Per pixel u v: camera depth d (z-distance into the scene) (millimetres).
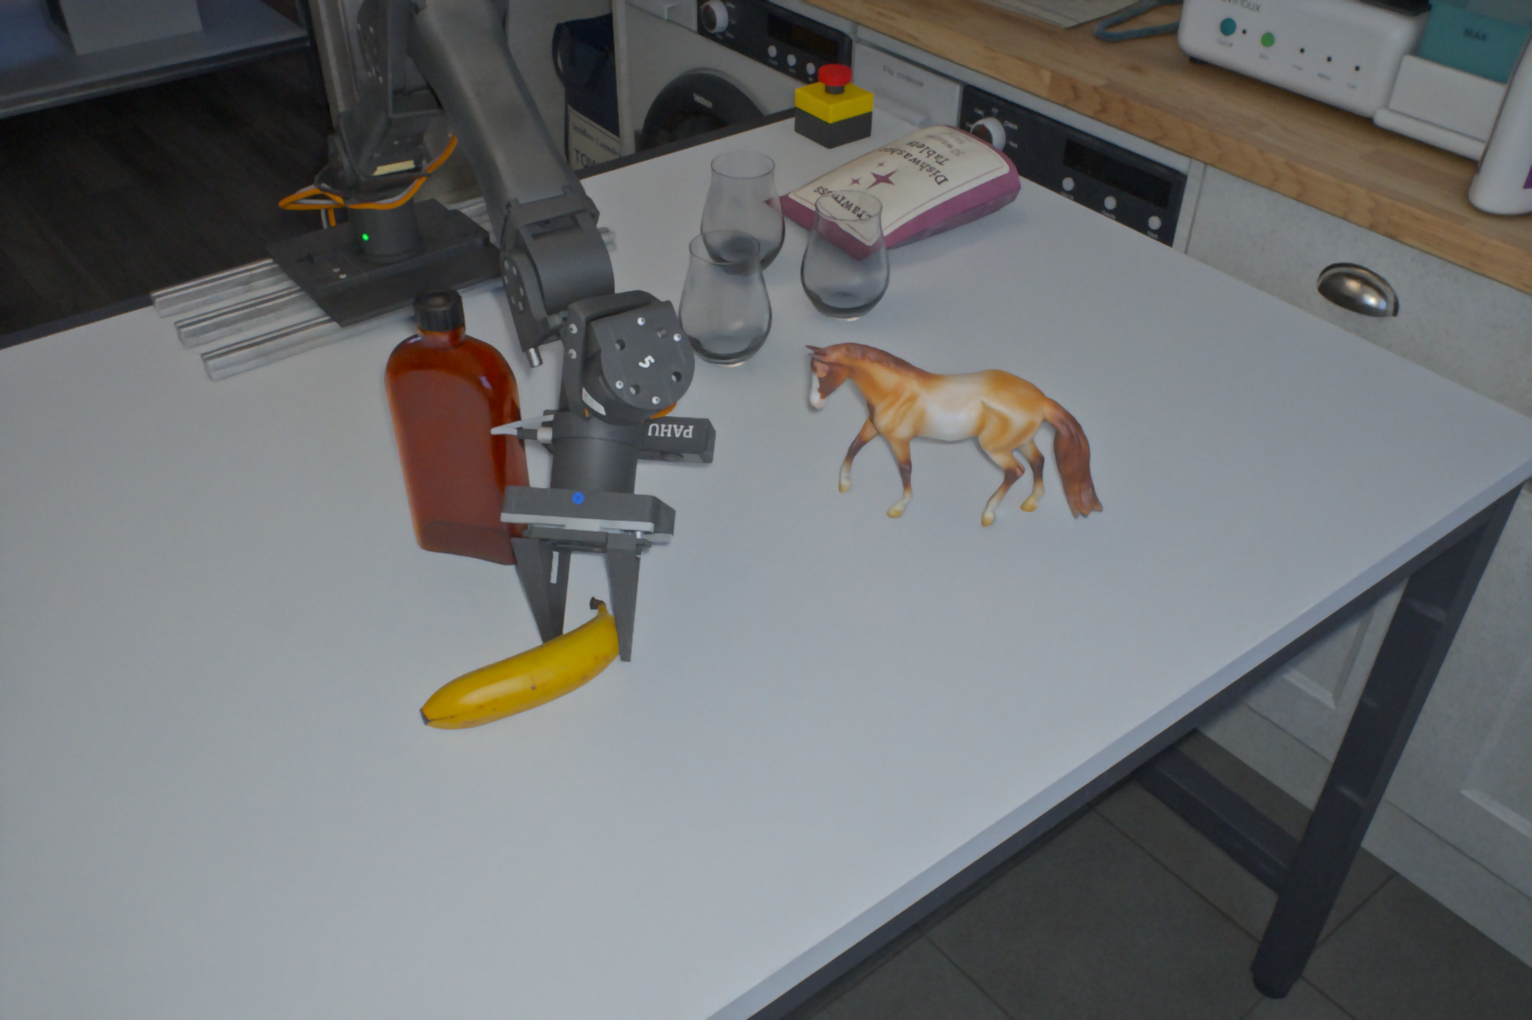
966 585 997
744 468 1107
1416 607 1282
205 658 927
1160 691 914
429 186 2951
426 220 1370
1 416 1152
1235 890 1798
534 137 903
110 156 3578
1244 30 1576
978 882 1803
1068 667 931
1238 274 1594
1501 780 1590
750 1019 778
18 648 932
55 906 770
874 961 1707
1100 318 1305
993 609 976
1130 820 1888
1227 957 1718
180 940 753
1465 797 1629
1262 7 1548
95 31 3509
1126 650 945
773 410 1174
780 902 778
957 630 959
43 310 2946
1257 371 1234
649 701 901
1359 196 1394
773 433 1146
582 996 729
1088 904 1778
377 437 1135
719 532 1041
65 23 3472
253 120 3779
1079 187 1741
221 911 768
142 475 1089
